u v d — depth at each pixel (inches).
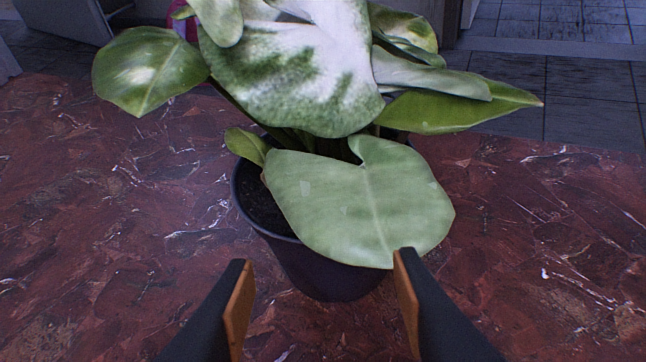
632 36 84.18
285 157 6.92
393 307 12.39
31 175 18.62
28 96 23.56
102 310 13.42
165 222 15.76
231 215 15.63
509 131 68.81
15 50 112.80
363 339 11.82
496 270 12.85
